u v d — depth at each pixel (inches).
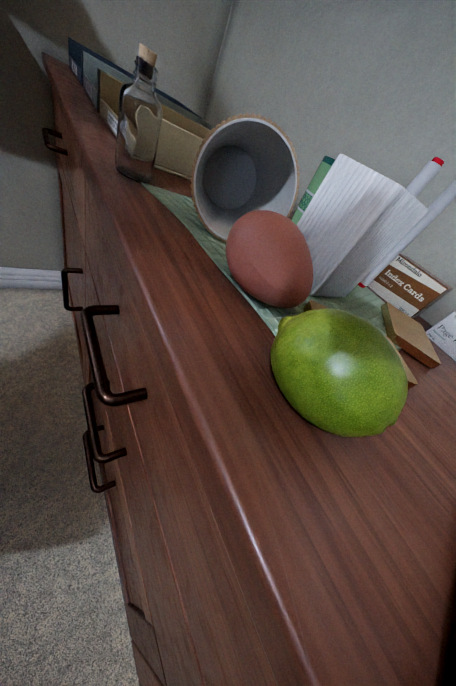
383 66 16.25
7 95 24.43
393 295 14.17
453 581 3.87
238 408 4.37
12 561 20.43
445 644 3.20
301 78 21.12
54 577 20.81
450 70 13.73
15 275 37.48
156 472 8.00
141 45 7.66
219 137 8.29
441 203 10.82
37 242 35.73
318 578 3.08
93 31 23.90
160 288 5.79
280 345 4.35
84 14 22.94
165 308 5.38
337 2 18.15
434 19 14.04
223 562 4.80
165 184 11.52
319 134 20.33
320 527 3.54
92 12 23.06
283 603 2.77
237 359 5.25
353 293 12.59
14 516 22.19
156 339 5.07
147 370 7.64
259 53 24.55
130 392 7.67
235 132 8.54
